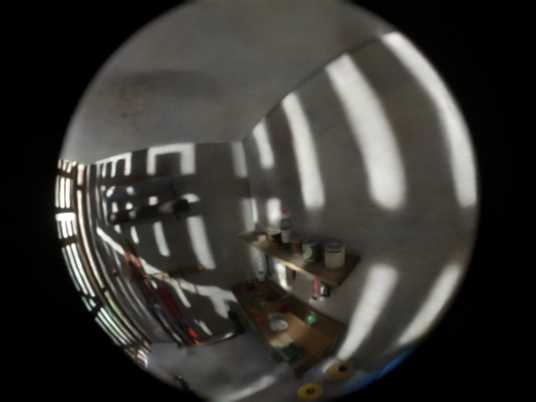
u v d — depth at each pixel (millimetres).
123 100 260
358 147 481
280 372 452
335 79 445
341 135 540
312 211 795
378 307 367
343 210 608
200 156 1261
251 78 558
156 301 743
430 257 189
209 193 1301
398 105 247
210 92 596
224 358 640
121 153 712
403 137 283
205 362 498
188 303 998
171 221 1064
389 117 307
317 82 543
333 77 448
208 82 503
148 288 745
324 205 711
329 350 519
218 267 1273
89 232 382
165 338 616
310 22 157
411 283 244
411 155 272
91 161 402
